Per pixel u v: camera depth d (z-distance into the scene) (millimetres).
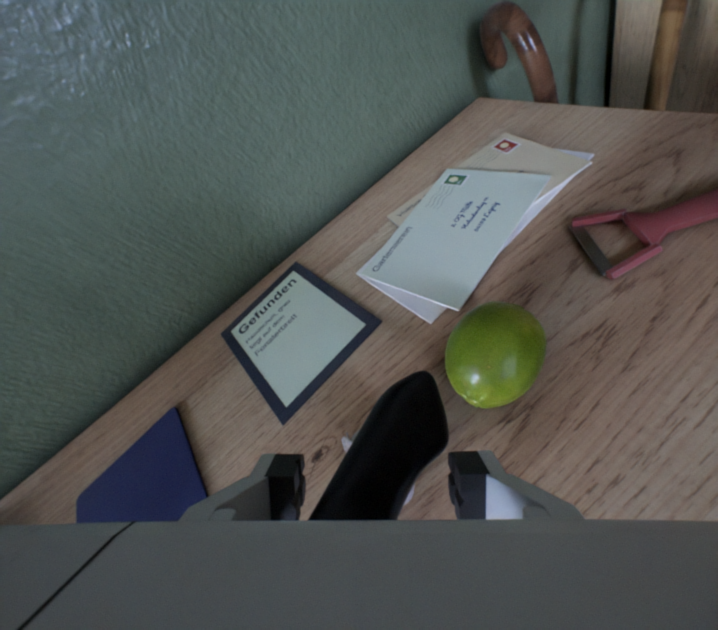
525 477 206
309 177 432
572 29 529
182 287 416
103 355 407
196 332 452
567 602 60
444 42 438
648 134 317
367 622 57
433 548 71
